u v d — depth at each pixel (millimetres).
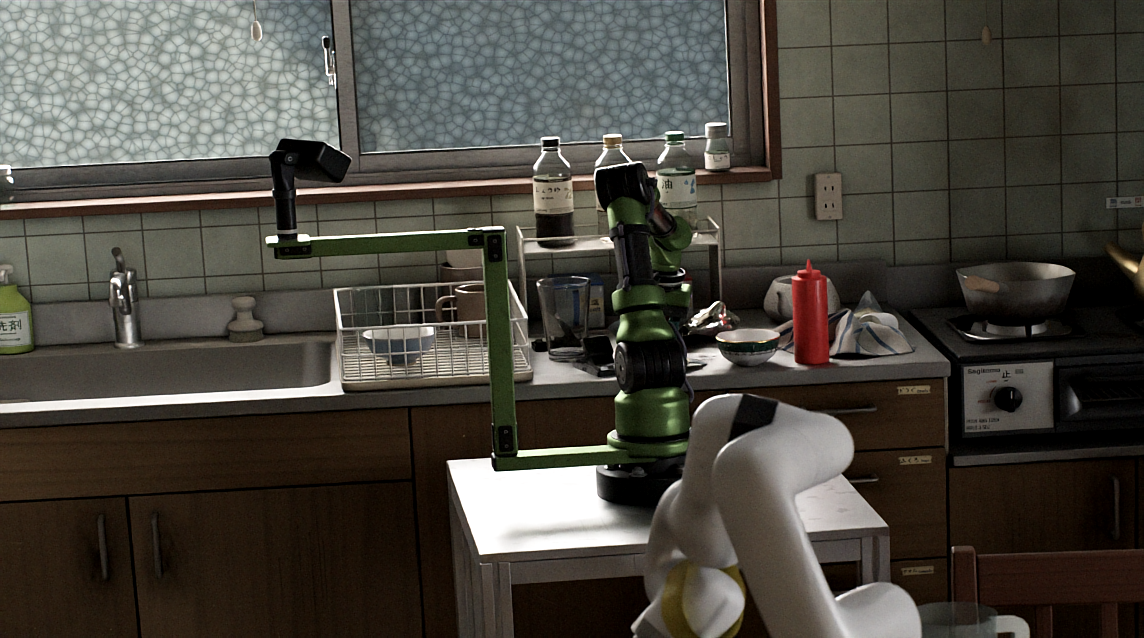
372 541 4792
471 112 5268
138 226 5194
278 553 4785
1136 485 4877
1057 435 4937
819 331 4794
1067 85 5263
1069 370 4833
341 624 4820
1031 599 3681
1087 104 5274
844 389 4794
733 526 2830
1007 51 5241
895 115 5252
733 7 5246
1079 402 4847
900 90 5243
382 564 4802
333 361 4982
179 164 5271
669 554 3068
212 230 5206
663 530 3041
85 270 5205
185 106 5260
